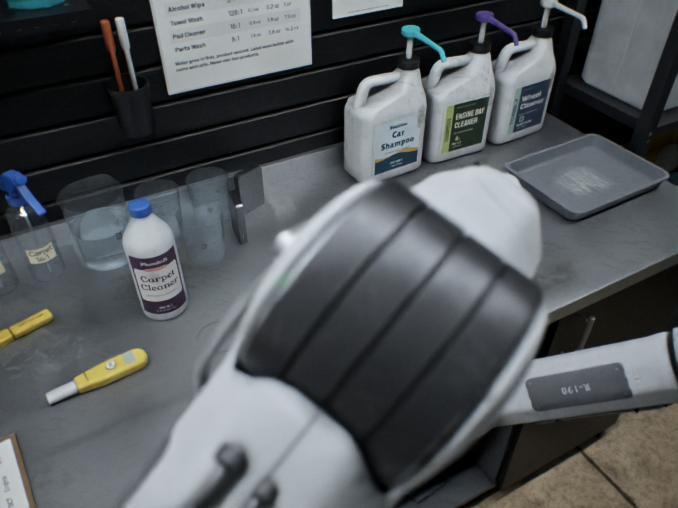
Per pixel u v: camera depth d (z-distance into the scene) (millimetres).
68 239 1233
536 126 1581
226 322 259
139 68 1133
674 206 1353
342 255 207
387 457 211
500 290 213
